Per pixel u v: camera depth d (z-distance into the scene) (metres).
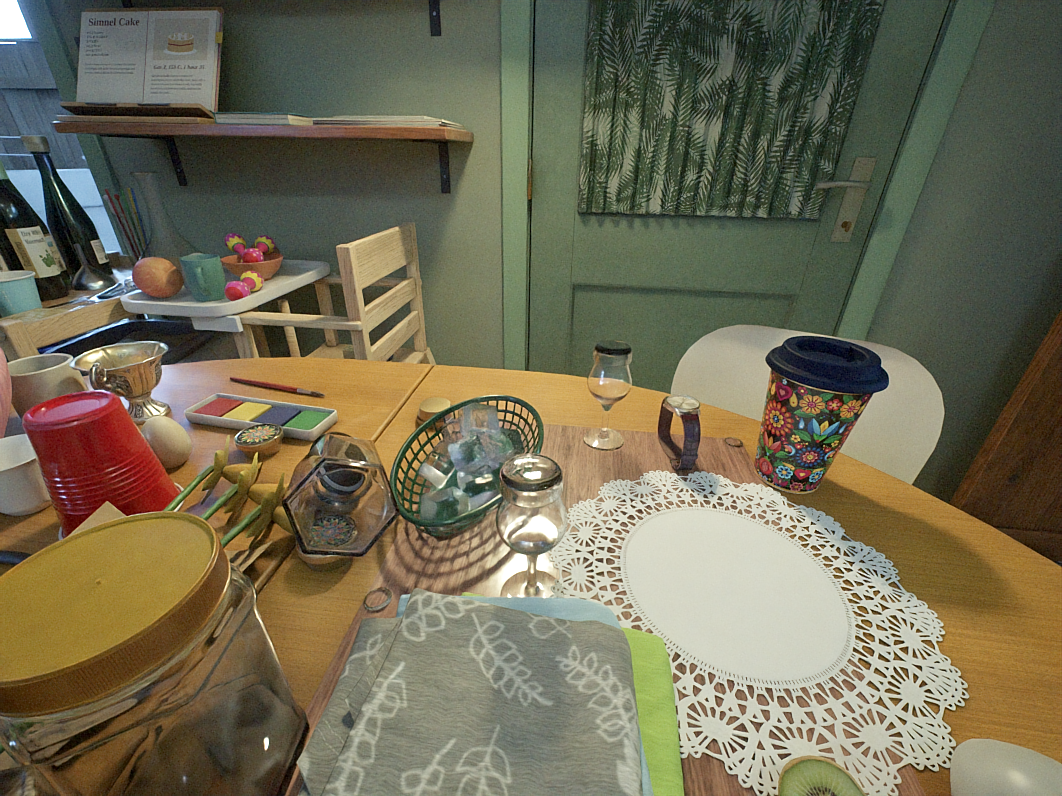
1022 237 1.101
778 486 0.491
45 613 0.177
